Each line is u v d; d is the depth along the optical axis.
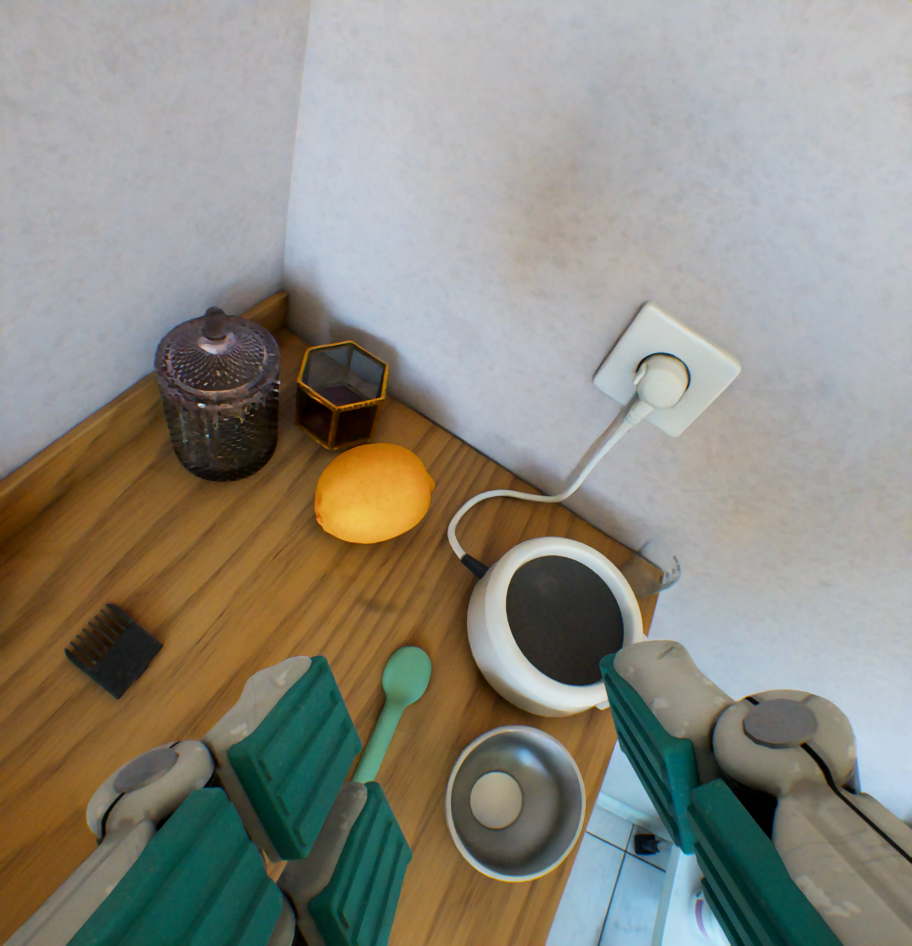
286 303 0.467
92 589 0.293
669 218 0.271
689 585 0.466
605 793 1.053
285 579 0.347
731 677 0.531
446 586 0.385
